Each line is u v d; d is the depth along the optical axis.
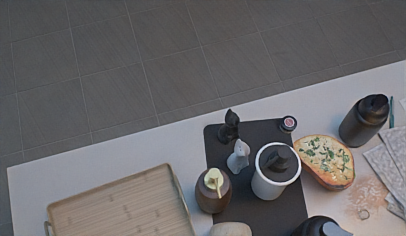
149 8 2.068
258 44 1.962
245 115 0.960
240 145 0.810
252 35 1.986
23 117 1.813
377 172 0.883
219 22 2.023
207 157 0.913
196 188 0.762
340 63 1.909
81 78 1.896
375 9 2.044
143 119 1.799
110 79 1.891
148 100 1.841
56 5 2.087
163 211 0.861
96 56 1.948
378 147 0.913
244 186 0.883
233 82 1.874
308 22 2.014
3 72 1.918
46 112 1.822
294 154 0.746
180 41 1.978
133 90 1.864
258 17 2.033
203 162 0.911
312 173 0.880
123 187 0.885
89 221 0.855
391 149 0.901
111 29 2.015
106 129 1.782
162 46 1.967
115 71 1.910
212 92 1.853
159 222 0.852
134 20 2.037
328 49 1.943
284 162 0.698
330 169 0.789
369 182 0.885
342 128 0.898
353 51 1.936
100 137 1.766
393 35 1.973
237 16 2.037
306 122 0.949
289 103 0.971
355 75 1.002
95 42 1.983
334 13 2.035
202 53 1.945
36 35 2.007
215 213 0.859
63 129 1.785
